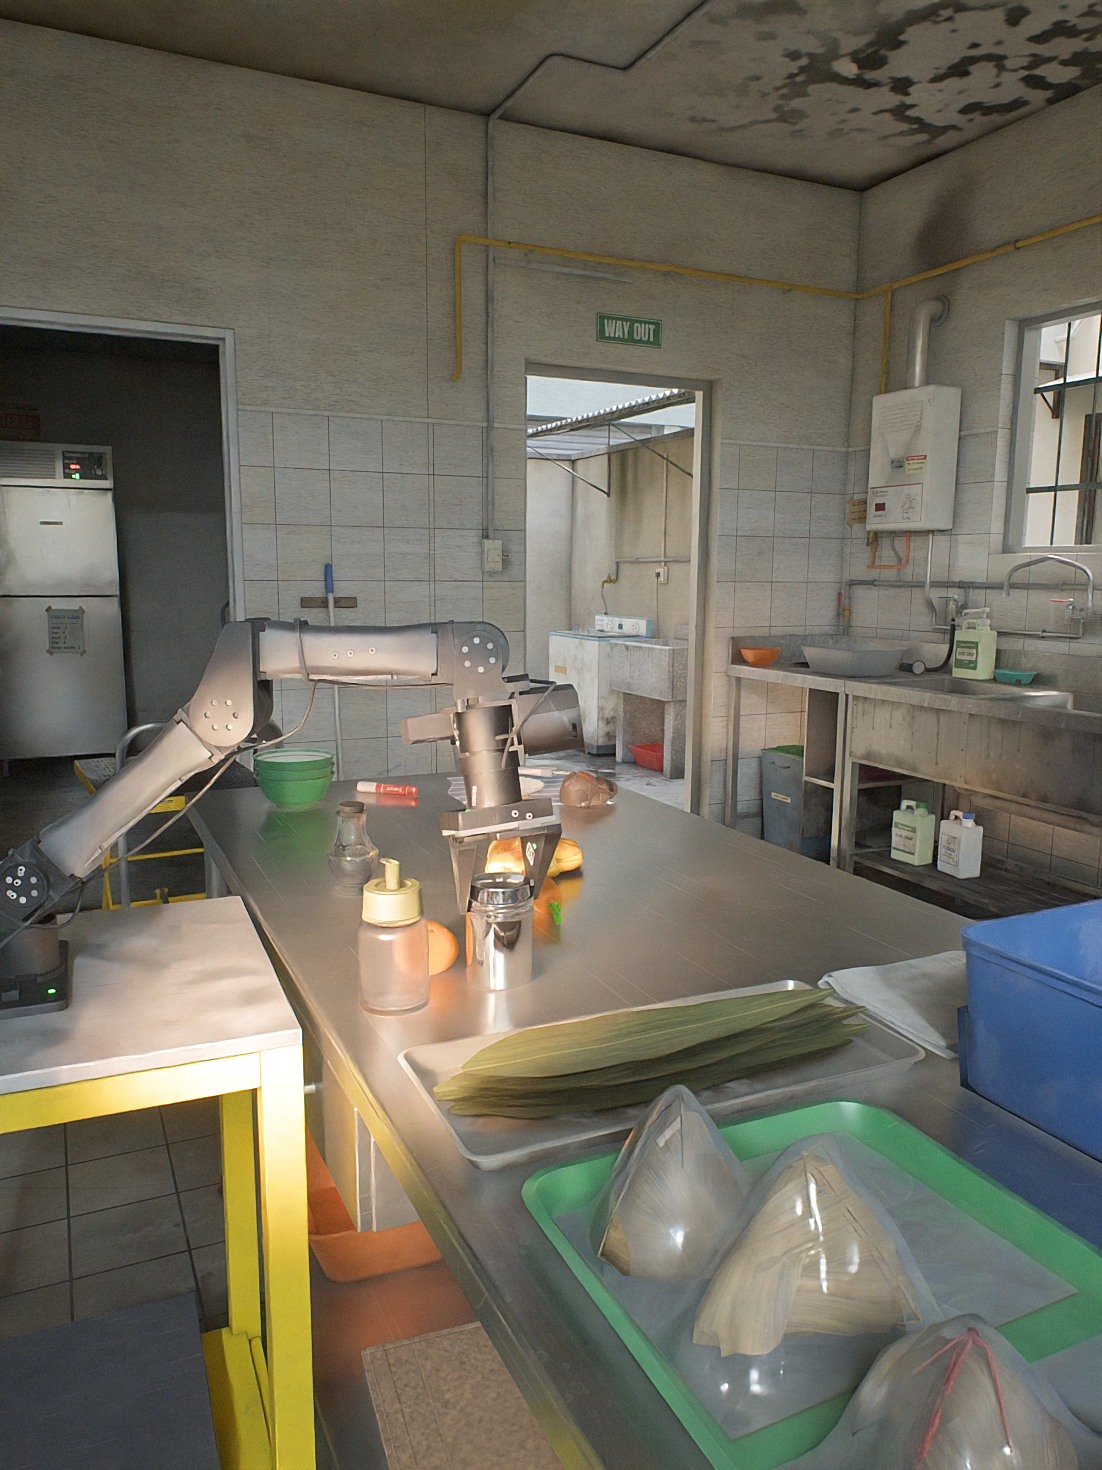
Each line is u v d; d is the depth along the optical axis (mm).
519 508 4201
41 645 6247
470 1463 1246
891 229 4521
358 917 1302
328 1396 1351
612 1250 617
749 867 1536
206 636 7354
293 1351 1030
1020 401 4075
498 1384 1368
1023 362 4052
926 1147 755
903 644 4524
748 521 4670
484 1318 649
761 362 4578
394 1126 816
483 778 1039
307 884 1436
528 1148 748
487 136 3929
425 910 1331
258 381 3714
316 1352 1427
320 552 3894
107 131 3406
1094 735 3067
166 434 7054
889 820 4578
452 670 1027
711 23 3239
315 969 1132
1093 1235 687
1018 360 4064
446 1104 847
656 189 4249
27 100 3302
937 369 4339
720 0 3108
